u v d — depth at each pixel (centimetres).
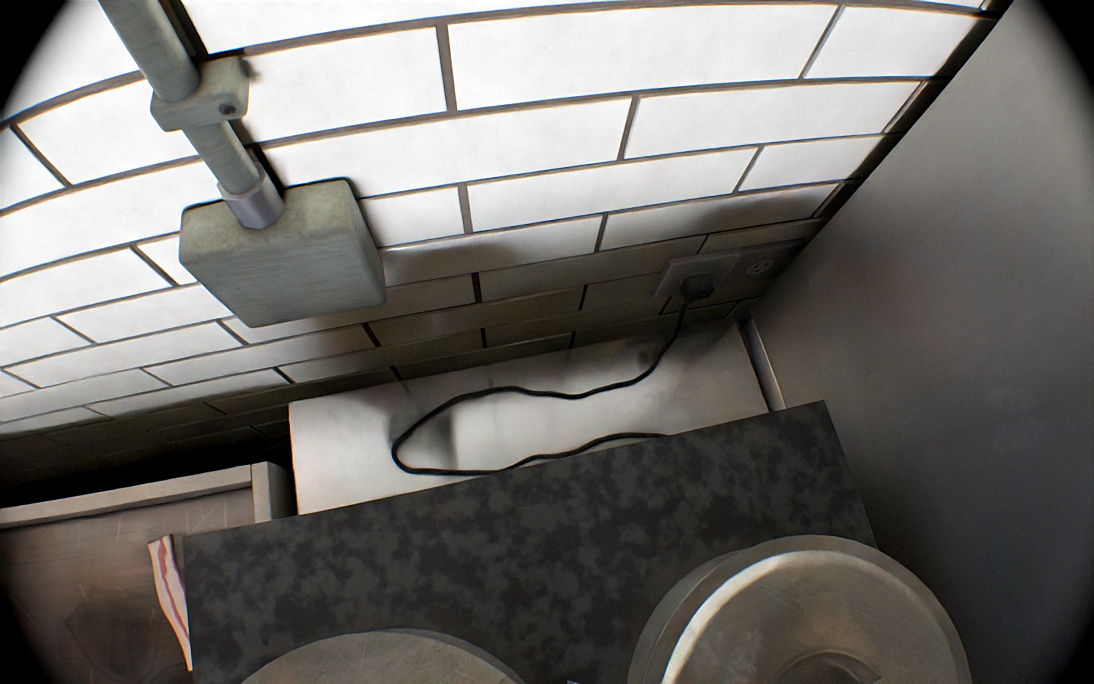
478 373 67.2
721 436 42.3
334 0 23.2
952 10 31.0
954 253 37.9
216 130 25.5
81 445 67.0
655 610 35.9
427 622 36.0
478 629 36.1
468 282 51.5
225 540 36.8
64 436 62.4
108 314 41.2
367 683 27.7
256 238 32.1
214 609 35.1
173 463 83.7
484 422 65.0
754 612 29.9
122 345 46.3
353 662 28.0
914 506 46.7
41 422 56.7
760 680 28.4
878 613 30.2
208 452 82.5
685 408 67.5
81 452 69.2
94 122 24.9
